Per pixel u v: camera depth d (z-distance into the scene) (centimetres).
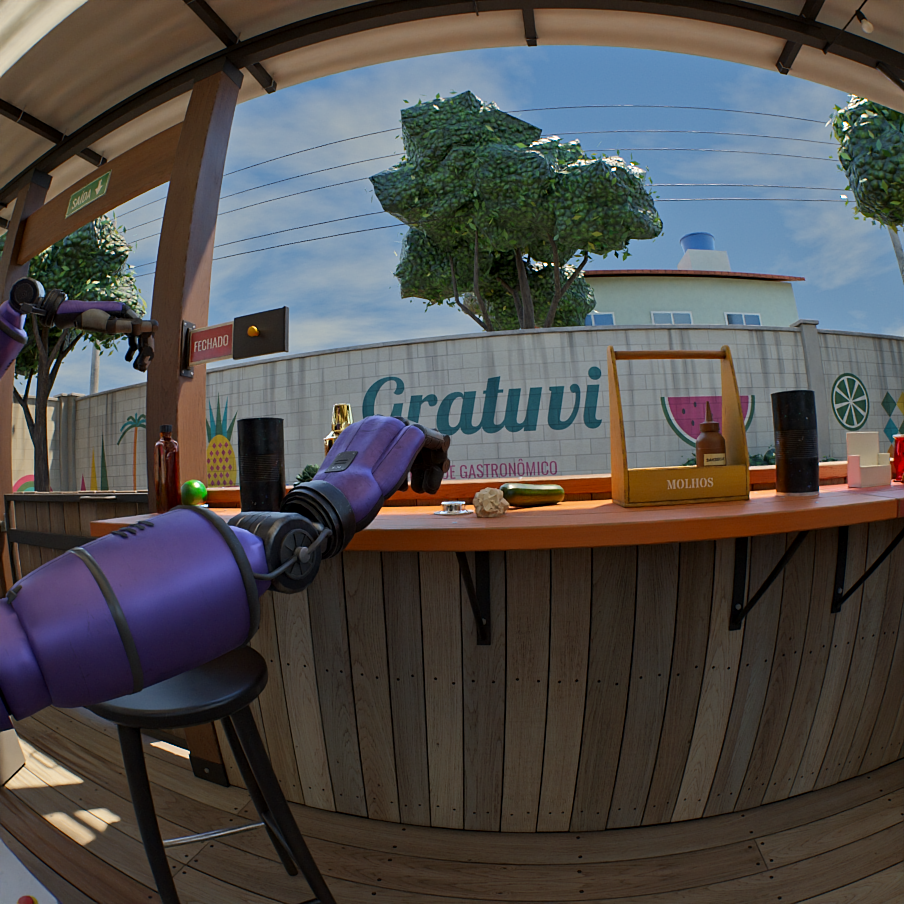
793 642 87.2
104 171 147.1
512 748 104.9
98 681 26.1
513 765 104.7
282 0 115.2
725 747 90.7
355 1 122.1
